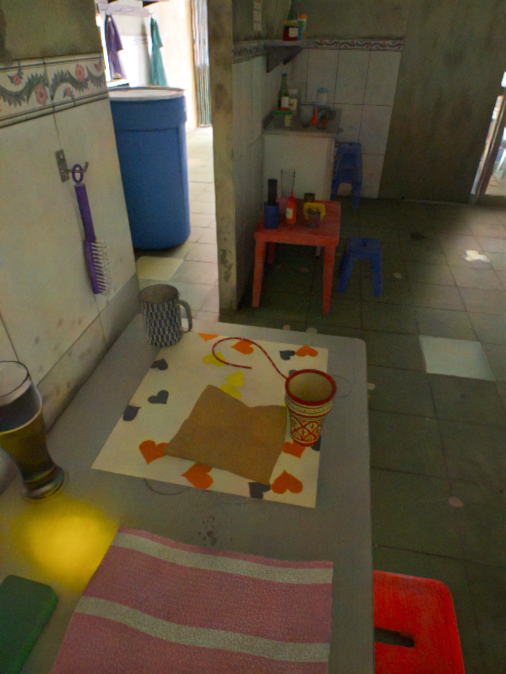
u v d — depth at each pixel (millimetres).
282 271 2820
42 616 483
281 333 980
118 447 710
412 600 793
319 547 575
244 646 476
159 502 629
